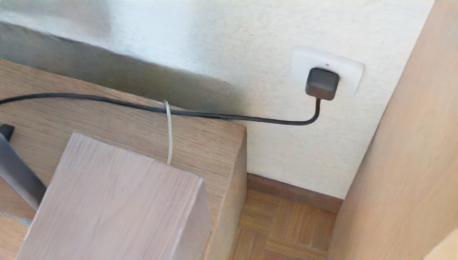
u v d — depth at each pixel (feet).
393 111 2.966
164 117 3.709
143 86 4.186
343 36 3.049
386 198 2.341
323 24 3.006
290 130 4.167
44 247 2.745
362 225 2.942
